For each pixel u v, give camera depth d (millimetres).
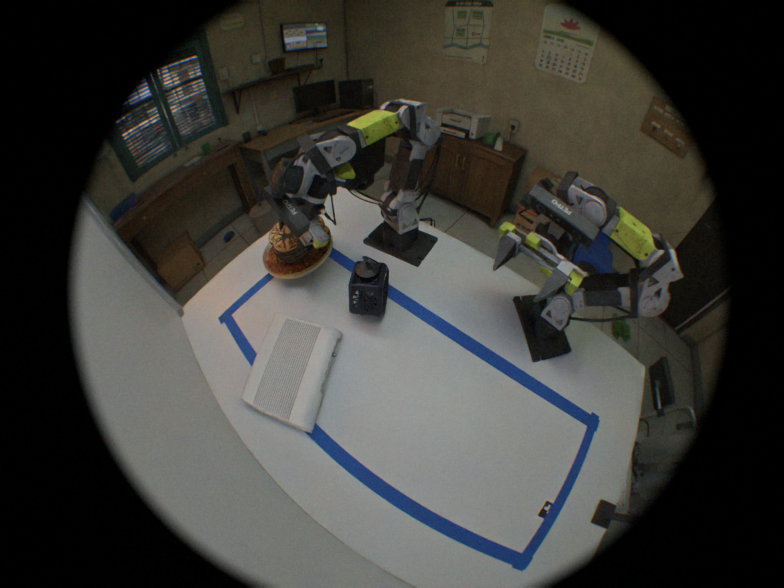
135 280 307
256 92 1315
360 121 354
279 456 334
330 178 364
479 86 1336
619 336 1238
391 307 548
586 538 182
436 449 363
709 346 801
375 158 1367
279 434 362
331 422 390
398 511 285
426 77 1519
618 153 962
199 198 1506
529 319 519
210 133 1234
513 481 307
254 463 301
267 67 1184
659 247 198
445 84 1487
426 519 274
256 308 536
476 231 1836
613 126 861
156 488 83
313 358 426
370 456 354
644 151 789
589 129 1017
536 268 1618
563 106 1036
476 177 1620
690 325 1019
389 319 530
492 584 163
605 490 243
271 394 376
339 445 363
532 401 408
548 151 1389
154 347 265
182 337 430
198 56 681
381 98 1956
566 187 273
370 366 464
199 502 117
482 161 1488
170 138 949
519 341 495
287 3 793
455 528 258
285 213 363
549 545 197
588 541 176
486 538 236
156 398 187
